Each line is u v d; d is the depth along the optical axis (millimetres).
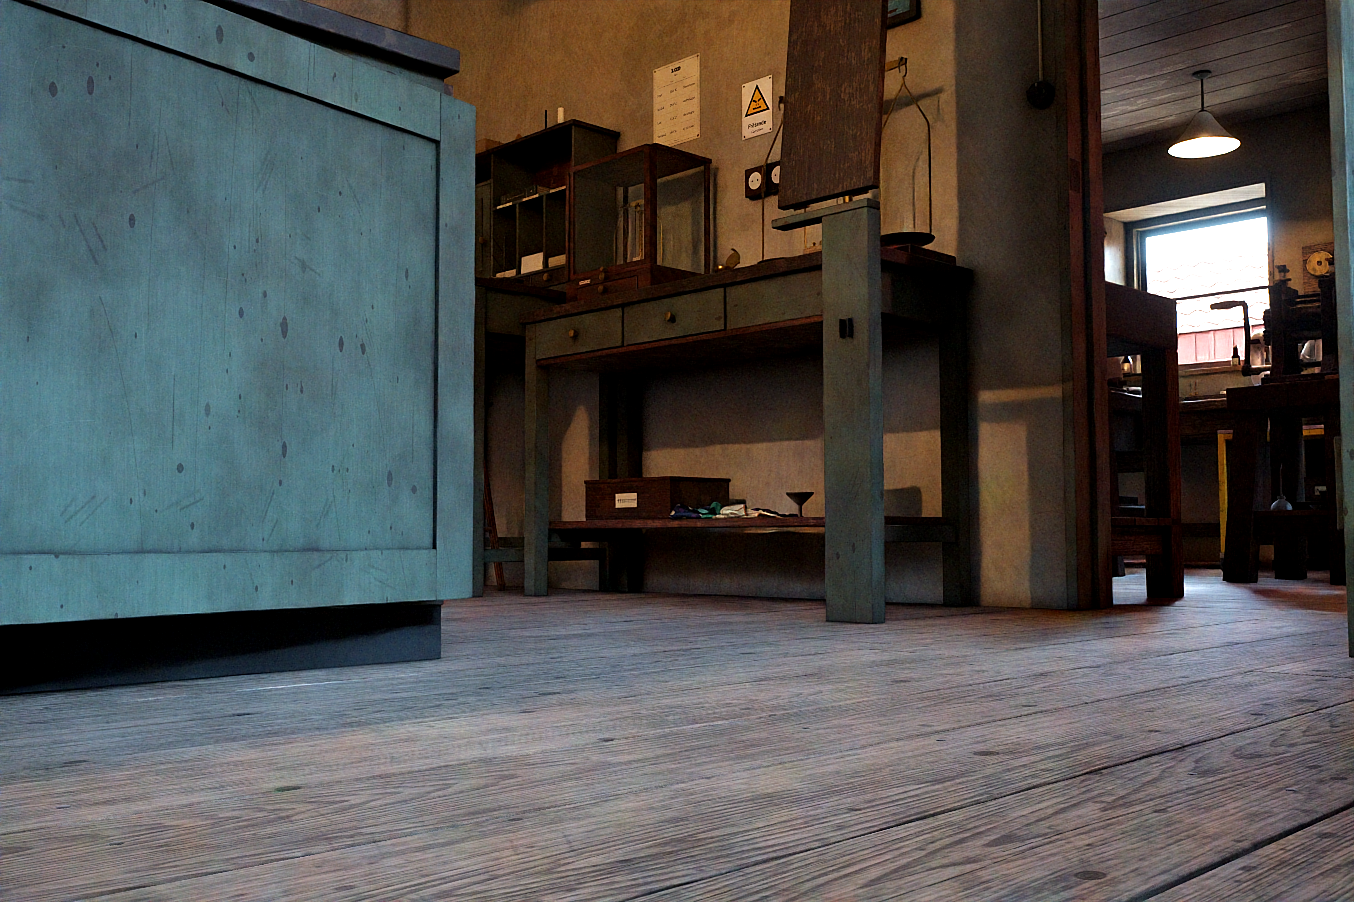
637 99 4174
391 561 1679
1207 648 1981
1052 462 3055
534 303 3949
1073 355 3020
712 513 3447
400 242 1724
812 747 1065
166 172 1440
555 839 745
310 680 1572
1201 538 7072
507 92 4687
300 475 1574
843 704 1339
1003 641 2111
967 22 3279
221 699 1397
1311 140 6746
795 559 3612
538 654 1909
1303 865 682
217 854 712
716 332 3268
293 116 1587
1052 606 3039
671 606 3206
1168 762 989
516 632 2359
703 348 3456
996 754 1029
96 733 1155
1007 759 1006
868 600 2543
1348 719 1214
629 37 4216
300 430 1577
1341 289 1717
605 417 4132
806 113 2766
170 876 666
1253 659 1800
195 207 1469
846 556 2587
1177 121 6987
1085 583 3009
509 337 3918
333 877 664
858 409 2581
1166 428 3573
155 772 960
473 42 4856
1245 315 5013
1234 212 7347
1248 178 6972
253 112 1539
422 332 1751
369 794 876
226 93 1509
